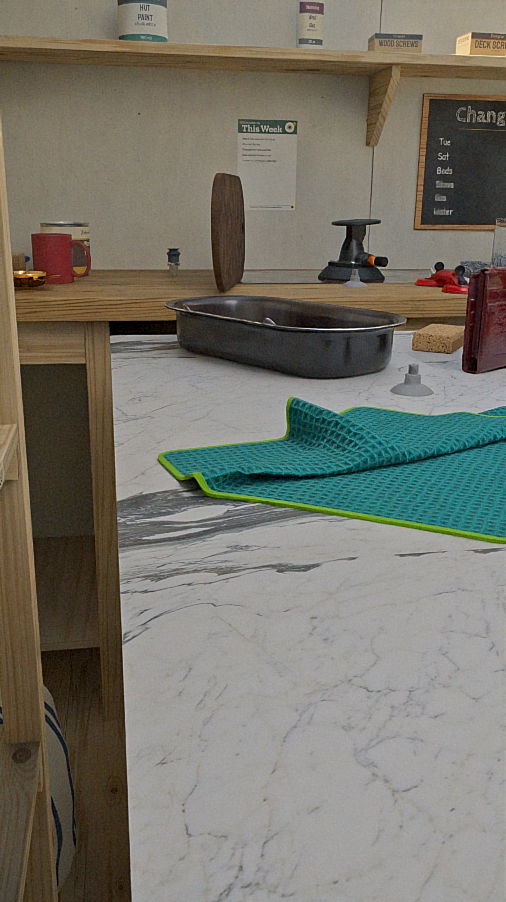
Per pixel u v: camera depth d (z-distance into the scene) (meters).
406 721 0.368
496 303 1.084
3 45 1.664
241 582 0.499
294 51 1.757
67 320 1.447
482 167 2.089
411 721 0.368
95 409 1.532
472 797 0.322
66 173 1.941
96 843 1.407
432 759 0.343
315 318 1.258
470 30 1.996
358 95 1.997
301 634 0.440
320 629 0.446
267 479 0.674
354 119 2.012
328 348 1.042
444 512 0.608
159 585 0.494
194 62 1.821
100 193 1.966
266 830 0.304
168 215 2.007
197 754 0.345
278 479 0.675
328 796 0.321
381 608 0.470
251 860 0.290
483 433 0.774
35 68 1.865
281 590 0.490
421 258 2.142
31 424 2.103
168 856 0.291
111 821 1.456
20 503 0.809
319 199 2.055
